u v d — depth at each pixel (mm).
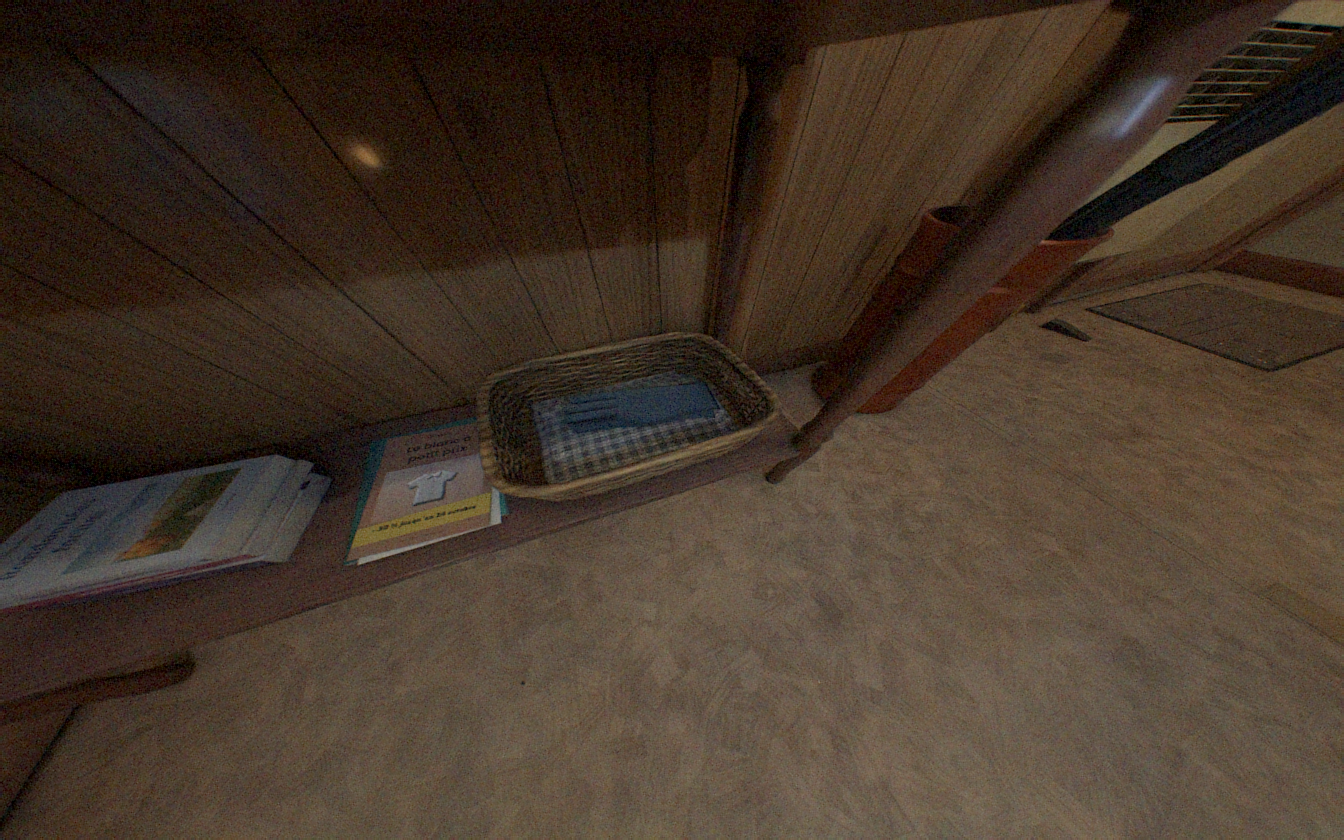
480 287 400
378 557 340
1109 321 1027
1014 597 461
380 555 341
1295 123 251
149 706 386
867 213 502
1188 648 416
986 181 527
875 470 622
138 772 347
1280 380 806
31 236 249
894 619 443
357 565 340
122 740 365
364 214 304
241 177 259
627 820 321
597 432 426
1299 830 313
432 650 423
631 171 346
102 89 208
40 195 235
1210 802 325
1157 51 115
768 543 521
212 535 303
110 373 346
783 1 115
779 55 255
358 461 440
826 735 363
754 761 349
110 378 350
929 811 323
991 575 483
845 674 401
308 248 312
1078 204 155
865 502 573
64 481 374
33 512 433
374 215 307
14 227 243
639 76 285
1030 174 151
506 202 333
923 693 387
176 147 237
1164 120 129
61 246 259
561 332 502
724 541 524
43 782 343
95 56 198
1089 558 499
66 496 335
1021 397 770
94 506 327
